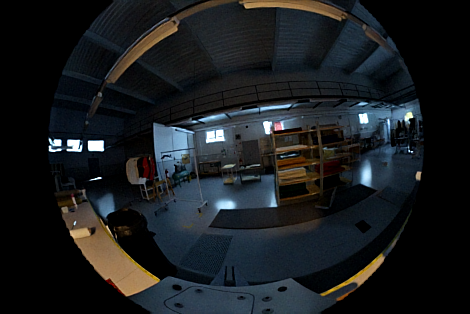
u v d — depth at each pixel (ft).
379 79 12.881
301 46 14.157
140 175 7.630
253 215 7.168
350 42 7.901
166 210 8.255
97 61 5.154
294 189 8.665
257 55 18.199
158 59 13.869
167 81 19.619
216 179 19.257
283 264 2.631
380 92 13.632
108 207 5.874
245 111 20.201
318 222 4.520
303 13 6.652
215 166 21.900
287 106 19.096
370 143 16.117
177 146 19.263
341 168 7.061
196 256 3.578
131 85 17.113
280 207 7.526
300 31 10.542
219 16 8.658
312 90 19.912
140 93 21.978
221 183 16.533
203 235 5.304
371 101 9.476
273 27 10.934
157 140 14.638
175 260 3.004
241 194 11.518
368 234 1.459
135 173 7.870
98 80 8.836
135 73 14.351
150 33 2.049
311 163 7.587
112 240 0.893
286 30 11.008
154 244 2.249
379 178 4.601
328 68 18.667
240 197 10.767
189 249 3.990
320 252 2.466
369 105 15.077
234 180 16.241
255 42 14.543
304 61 18.611
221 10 7.645
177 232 5.358
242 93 22.883
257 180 15.763
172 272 1.957
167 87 23.654
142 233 1.996
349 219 3.353
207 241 4.787
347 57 12.553
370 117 15.947
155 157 13.864
